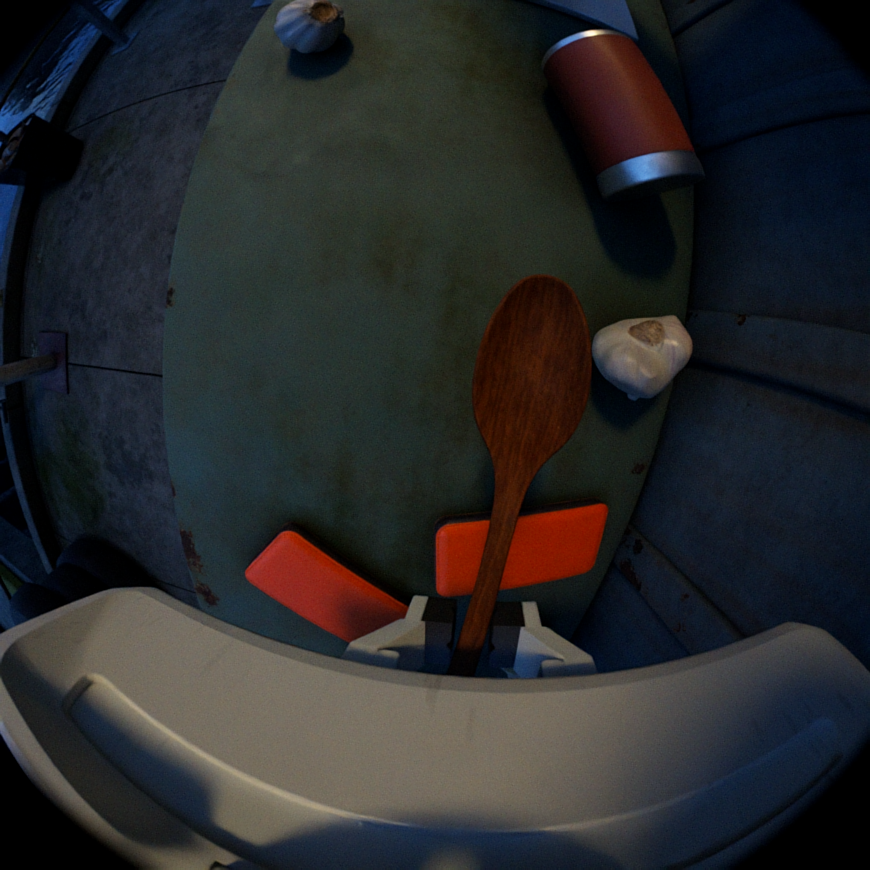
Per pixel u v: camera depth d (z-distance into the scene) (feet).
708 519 0.633
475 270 0.660
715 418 0.663
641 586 0.778
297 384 0.672
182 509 0.706
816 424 0.375
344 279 0.632
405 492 0.763
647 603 0.756
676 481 0.769
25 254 2.435
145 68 2.062
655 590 0.721
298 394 0.677
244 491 0.715
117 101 2.153
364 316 0.656
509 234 0.647
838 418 0.320
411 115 0.552
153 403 3.679
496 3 0.453
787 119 0.265
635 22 0.468
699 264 0.715
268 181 0.553
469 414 0.735
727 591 0.512
